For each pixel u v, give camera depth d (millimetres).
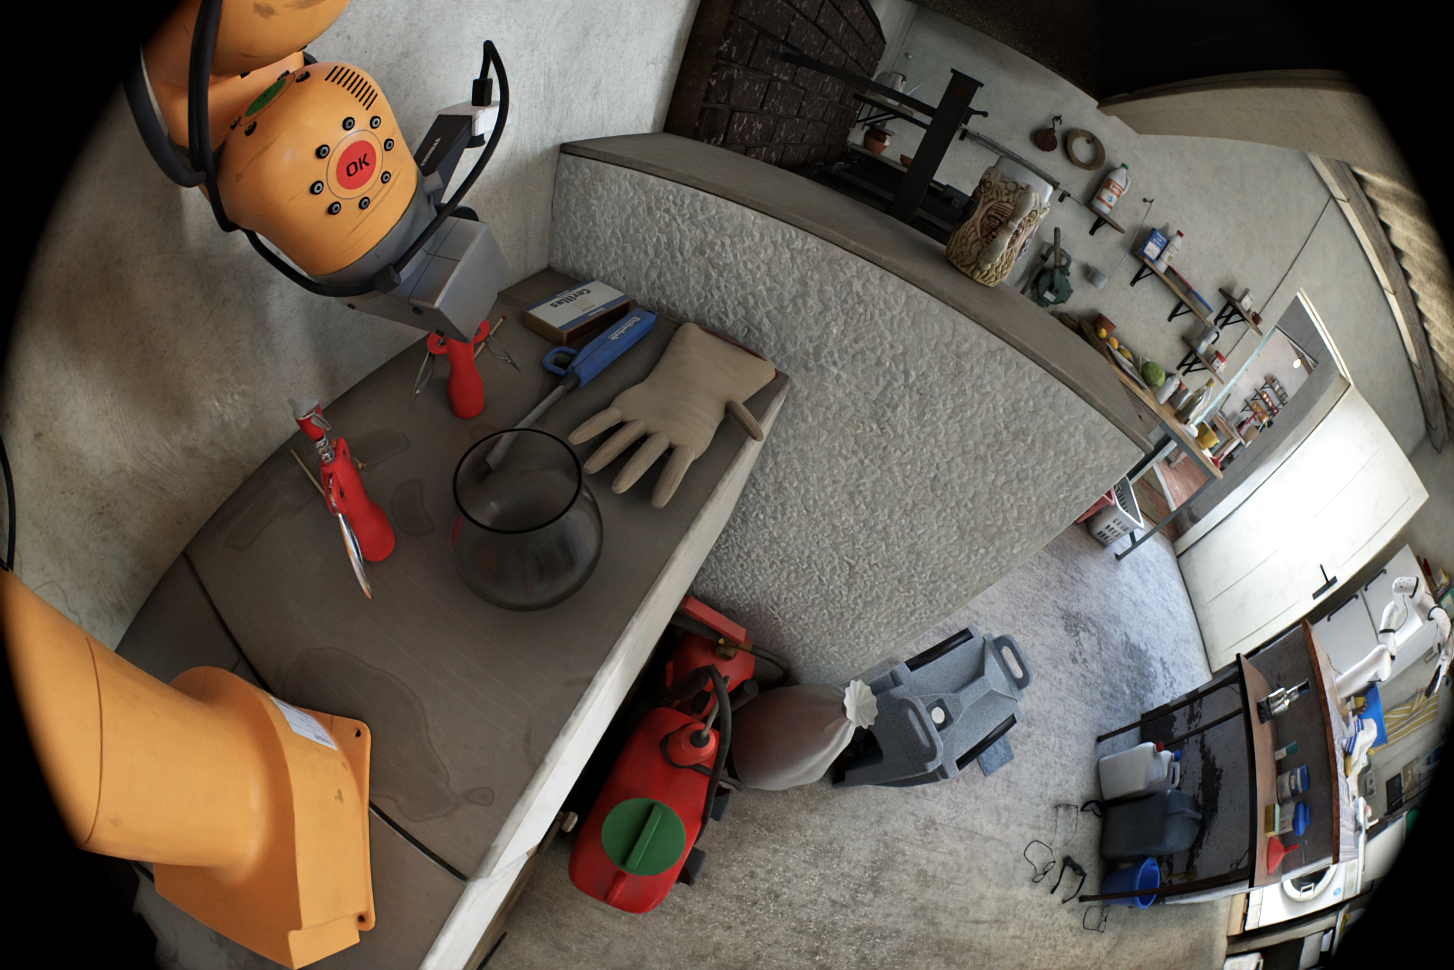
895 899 868
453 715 212
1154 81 498
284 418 256
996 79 1298
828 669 919
